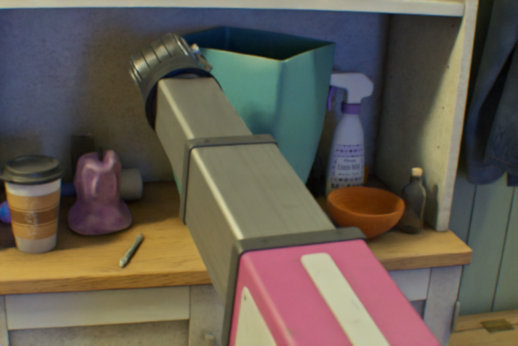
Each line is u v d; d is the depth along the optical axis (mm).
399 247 1157
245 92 1051
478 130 1414
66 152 1305
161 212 1233
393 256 1128
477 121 1410
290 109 1075
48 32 1228
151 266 1054
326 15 1335
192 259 1082
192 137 735
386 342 481
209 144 702
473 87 1451
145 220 1200
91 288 1025
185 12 1274
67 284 1014
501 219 1575
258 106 1049
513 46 1303
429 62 1223
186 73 854
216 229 638
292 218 615
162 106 831
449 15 1102
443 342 1220
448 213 1213
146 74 892
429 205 1243
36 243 1061
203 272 1058
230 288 576
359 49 1372
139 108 1311
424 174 1257
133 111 1310
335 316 502
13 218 1051
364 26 1360
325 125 1407
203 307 1087
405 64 1311
